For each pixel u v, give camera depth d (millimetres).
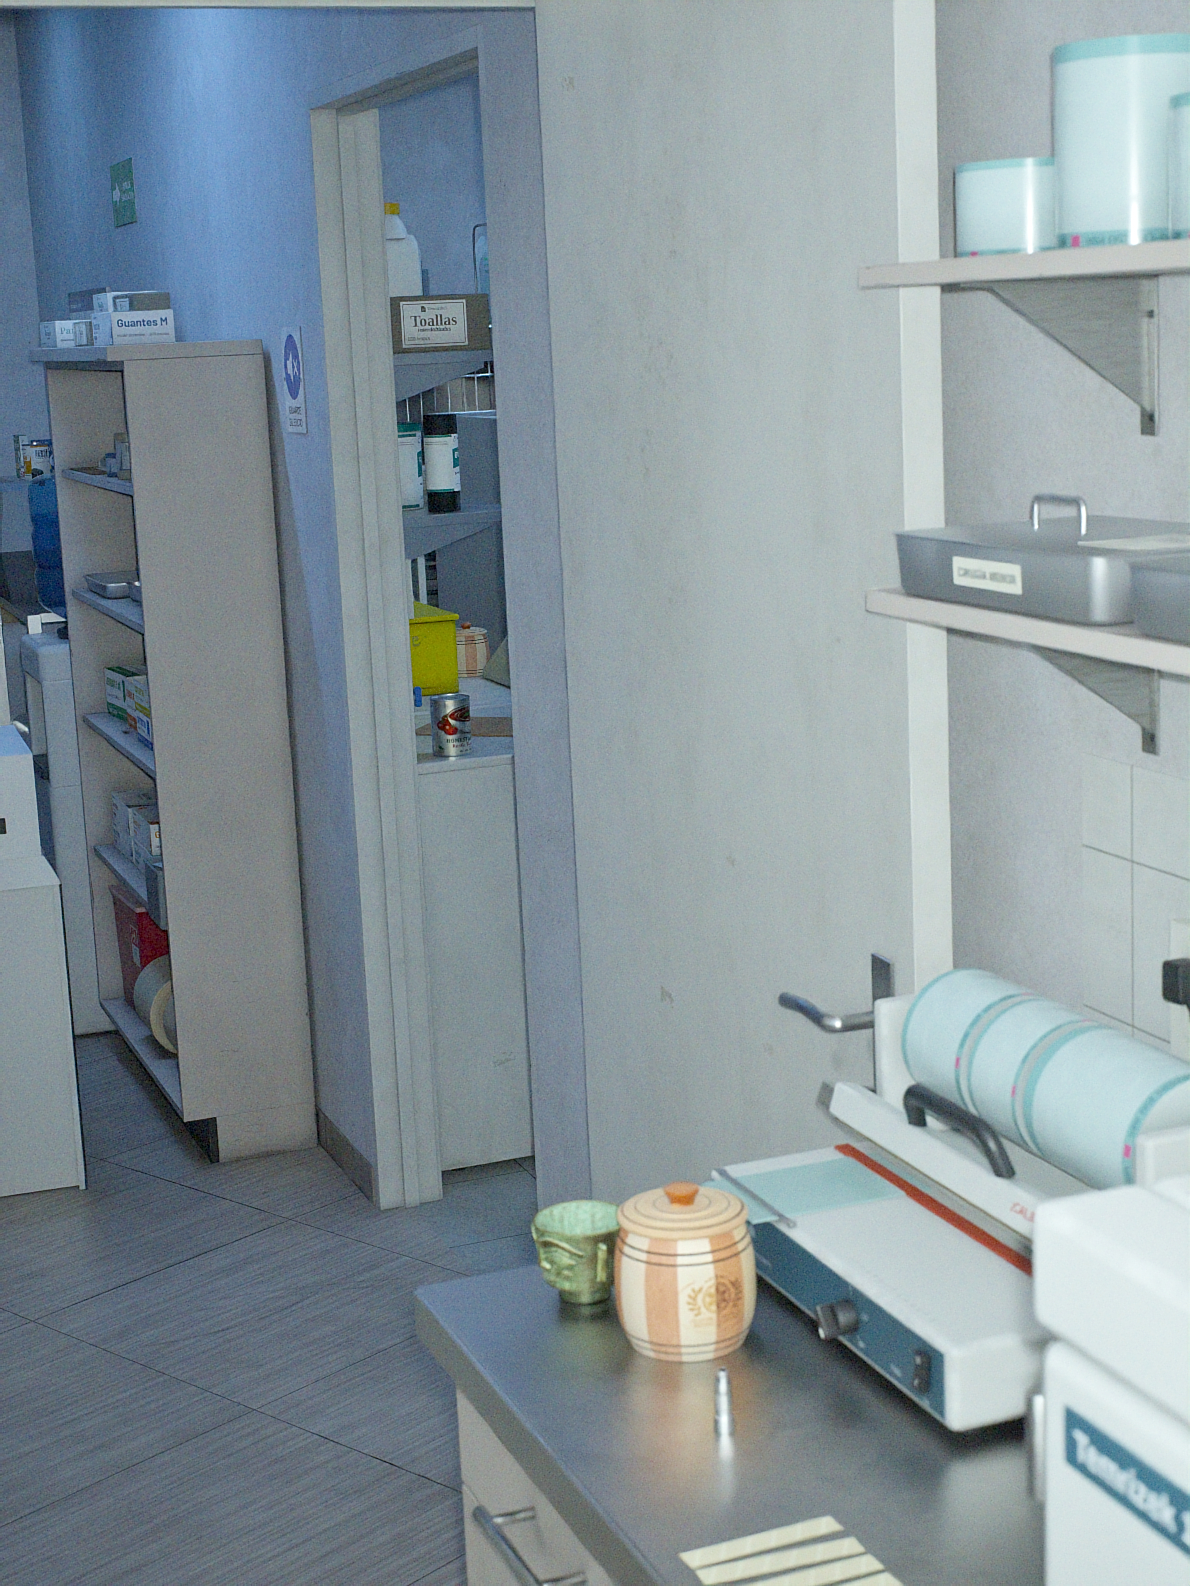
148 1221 4767
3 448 7573
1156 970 2120
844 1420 1760
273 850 5023
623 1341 1913
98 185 6387
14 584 6435
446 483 4782
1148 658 1694
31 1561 3454
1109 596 1772
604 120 2781
